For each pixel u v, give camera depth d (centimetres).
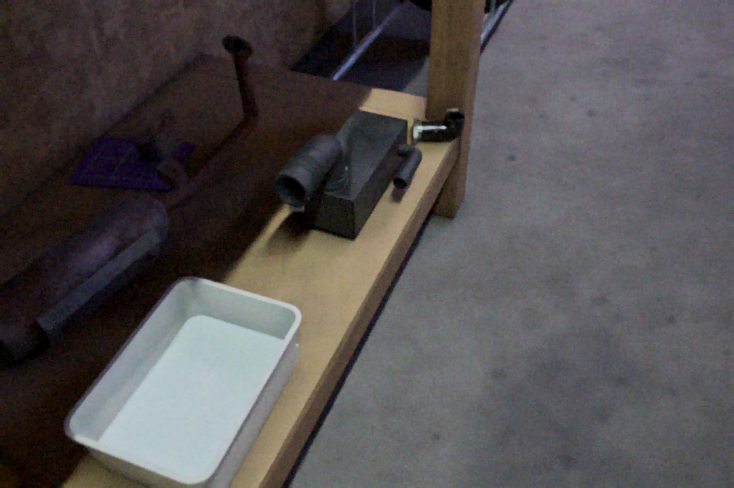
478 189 137.2
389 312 113.3
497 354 106.3
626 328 109.6
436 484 90.5
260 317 76.6
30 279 78.6
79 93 108.7
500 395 100.7
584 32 188.4
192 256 93.0
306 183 79.1
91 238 83.8
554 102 161.3
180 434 68.7
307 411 76.7
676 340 107.6
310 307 85.6
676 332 108.8
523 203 133.6
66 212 100.6
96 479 68.7
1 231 97.7
